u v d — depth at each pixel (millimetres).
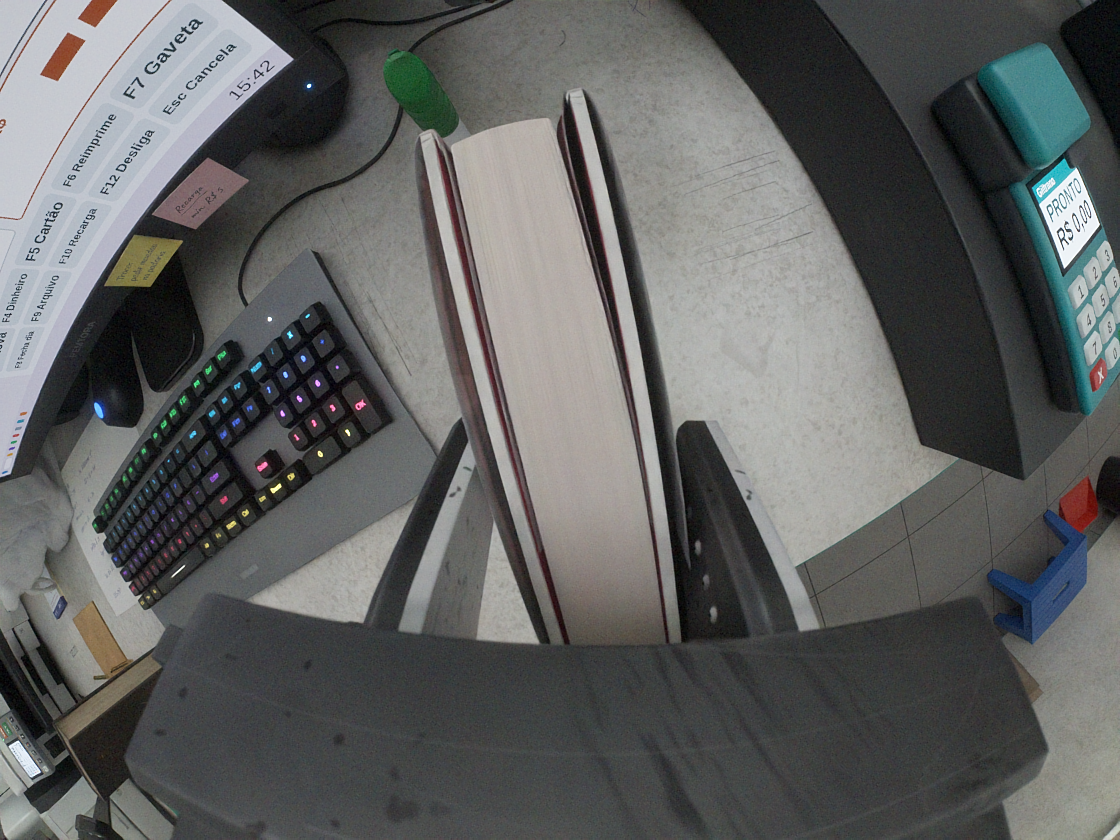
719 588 62
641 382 75
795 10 144
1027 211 109
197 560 298
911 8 120
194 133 149
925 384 220
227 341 261
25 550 300
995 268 139
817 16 135
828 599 1071
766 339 256
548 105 246
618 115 244
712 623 64
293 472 272
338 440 268
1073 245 104
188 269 286
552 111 247
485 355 78
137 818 411
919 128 134
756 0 162
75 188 114
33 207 98
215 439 276
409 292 272
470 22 240
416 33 244
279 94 163
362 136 259
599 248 90
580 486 81
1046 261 111
